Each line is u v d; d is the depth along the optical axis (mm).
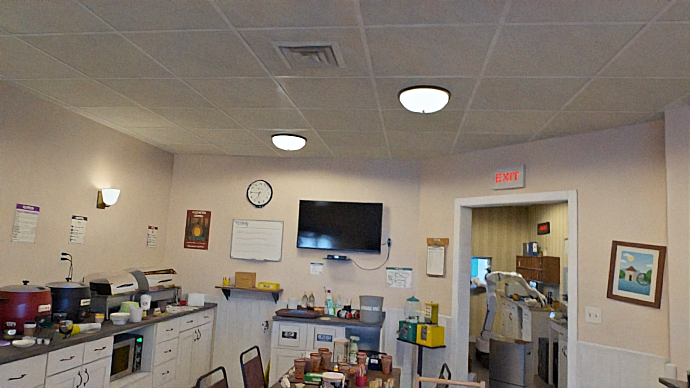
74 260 3879
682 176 2842
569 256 3562
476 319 8645
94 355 3179
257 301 5064
